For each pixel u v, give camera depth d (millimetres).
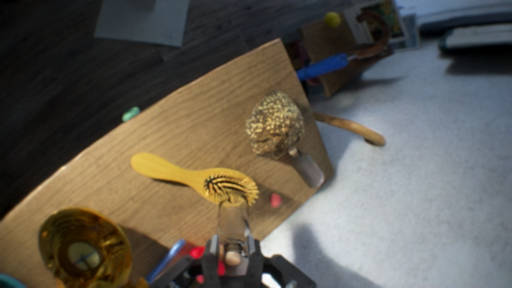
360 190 429
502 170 239
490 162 272
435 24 1029
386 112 638
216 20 1144
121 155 296
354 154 545
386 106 670
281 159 433
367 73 1044
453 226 241
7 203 658
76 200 263
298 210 470
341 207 417
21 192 708
